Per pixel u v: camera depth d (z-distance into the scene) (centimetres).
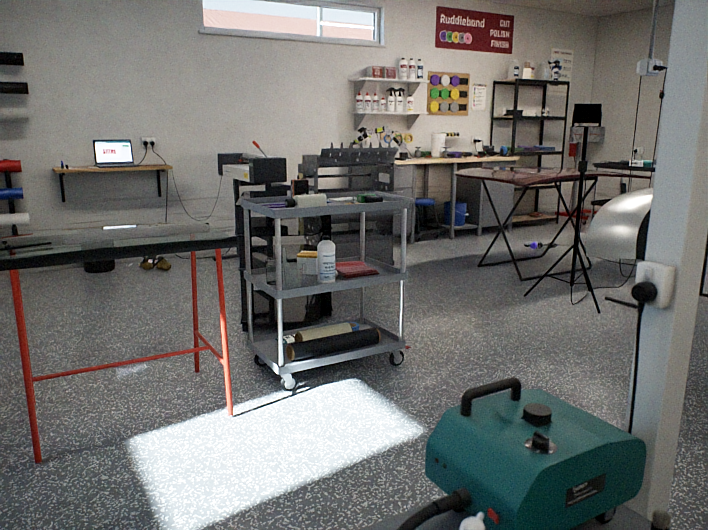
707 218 117.1
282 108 597.0
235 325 379.8
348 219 460.4
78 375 303.4
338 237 485.1
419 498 204.7
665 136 115.6
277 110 594.8
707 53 107.0
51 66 489.1
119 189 535.0
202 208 576.6
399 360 315.7
